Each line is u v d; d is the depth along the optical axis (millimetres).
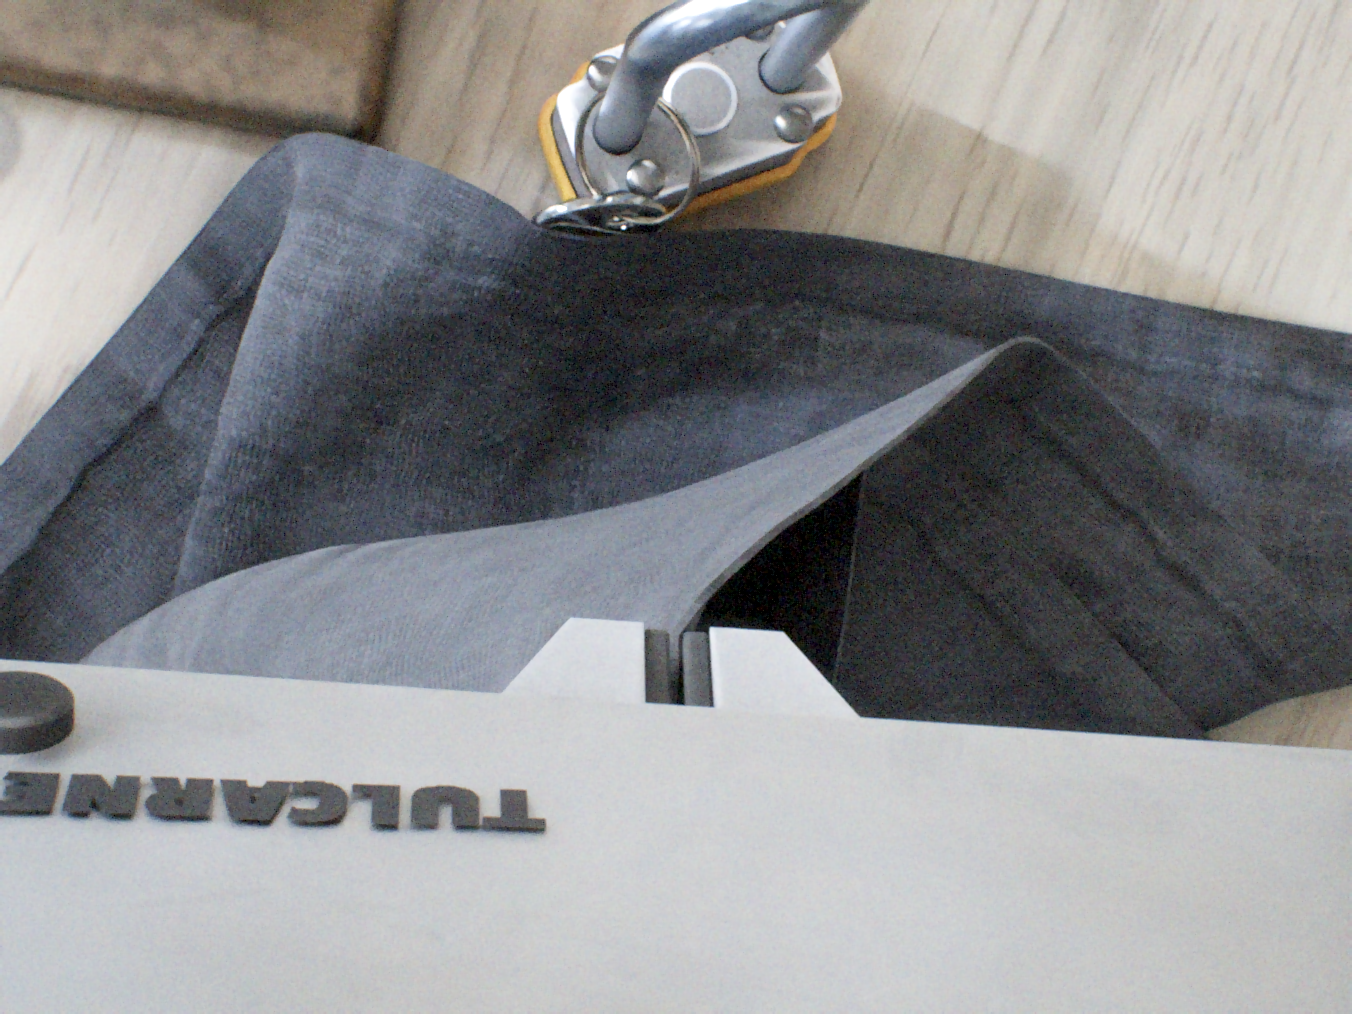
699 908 119
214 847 120
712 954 115
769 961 115
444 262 366
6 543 377
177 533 387
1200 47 402
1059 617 382
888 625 384
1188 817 131
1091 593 387
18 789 123
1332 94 403
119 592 384
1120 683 384
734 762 133
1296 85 403
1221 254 402
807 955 116
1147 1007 114
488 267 367
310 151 371
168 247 389
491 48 393
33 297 388
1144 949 119
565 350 380
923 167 398
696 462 394
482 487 387
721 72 365
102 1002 108
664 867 122
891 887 122
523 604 255
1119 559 386
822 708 185
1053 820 130
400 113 392
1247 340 401
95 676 136
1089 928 120
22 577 378
